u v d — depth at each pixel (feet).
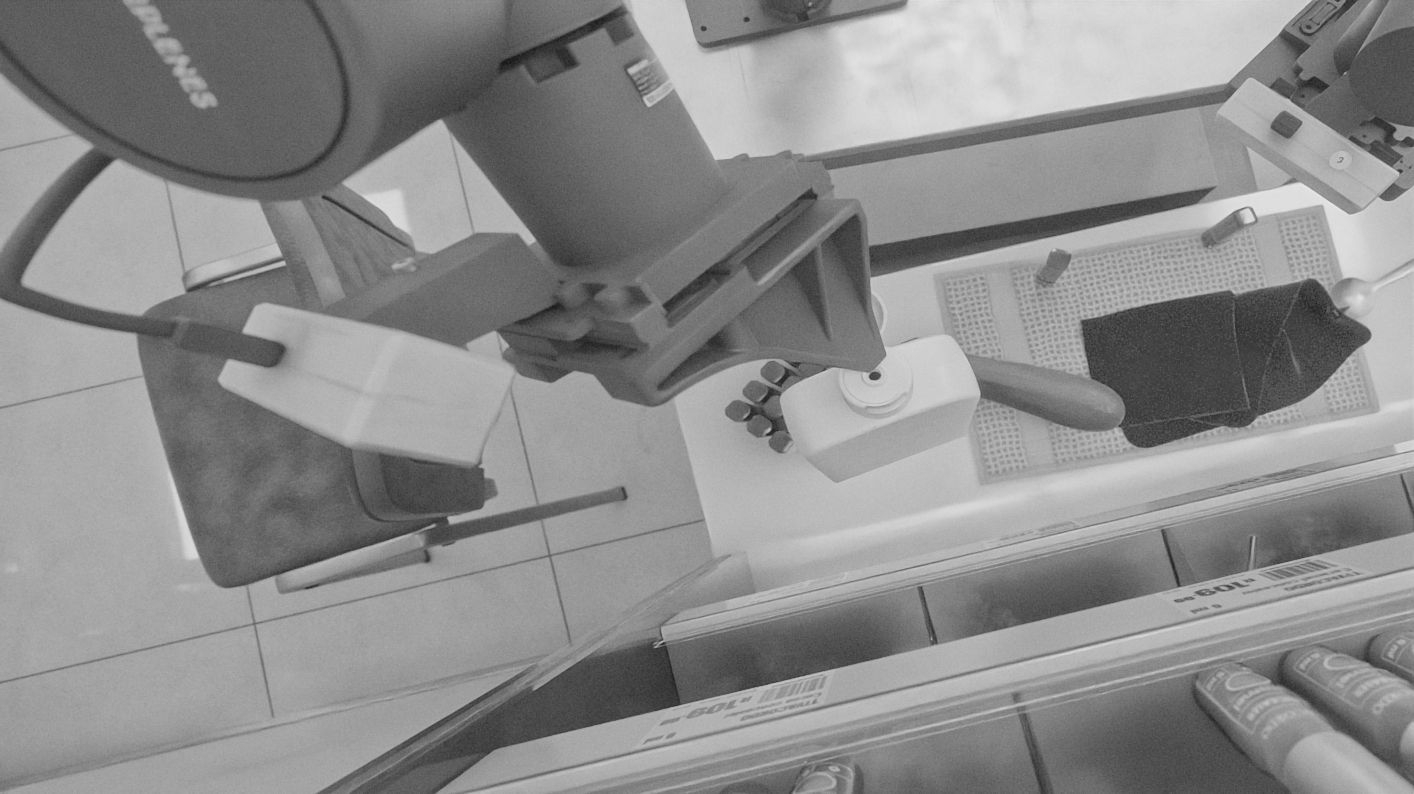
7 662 5.040
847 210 0.806
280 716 4.979
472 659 5.044
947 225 4.240
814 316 0.877
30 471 5.155
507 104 0.590
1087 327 2.297
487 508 5.134
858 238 0.848
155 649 5.049
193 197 5.330
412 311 0.572
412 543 3.536
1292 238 2.351
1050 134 4.288
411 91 0.410
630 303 0.630
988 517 2.282
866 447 1.208
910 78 2.330
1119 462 2.297
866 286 0.909
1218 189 4.600
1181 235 2.351
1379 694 0.633
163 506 5.134
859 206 0.819
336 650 5.049
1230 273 2.341
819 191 0.774
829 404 1.084
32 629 5.060
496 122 0.599
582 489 5.146
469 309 0.604
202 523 3.654
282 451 3.630
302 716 4.795
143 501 5.137
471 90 0.496
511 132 0.604
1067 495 2.288
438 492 2.963
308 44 0.365
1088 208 4.252
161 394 3.725
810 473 2.294
